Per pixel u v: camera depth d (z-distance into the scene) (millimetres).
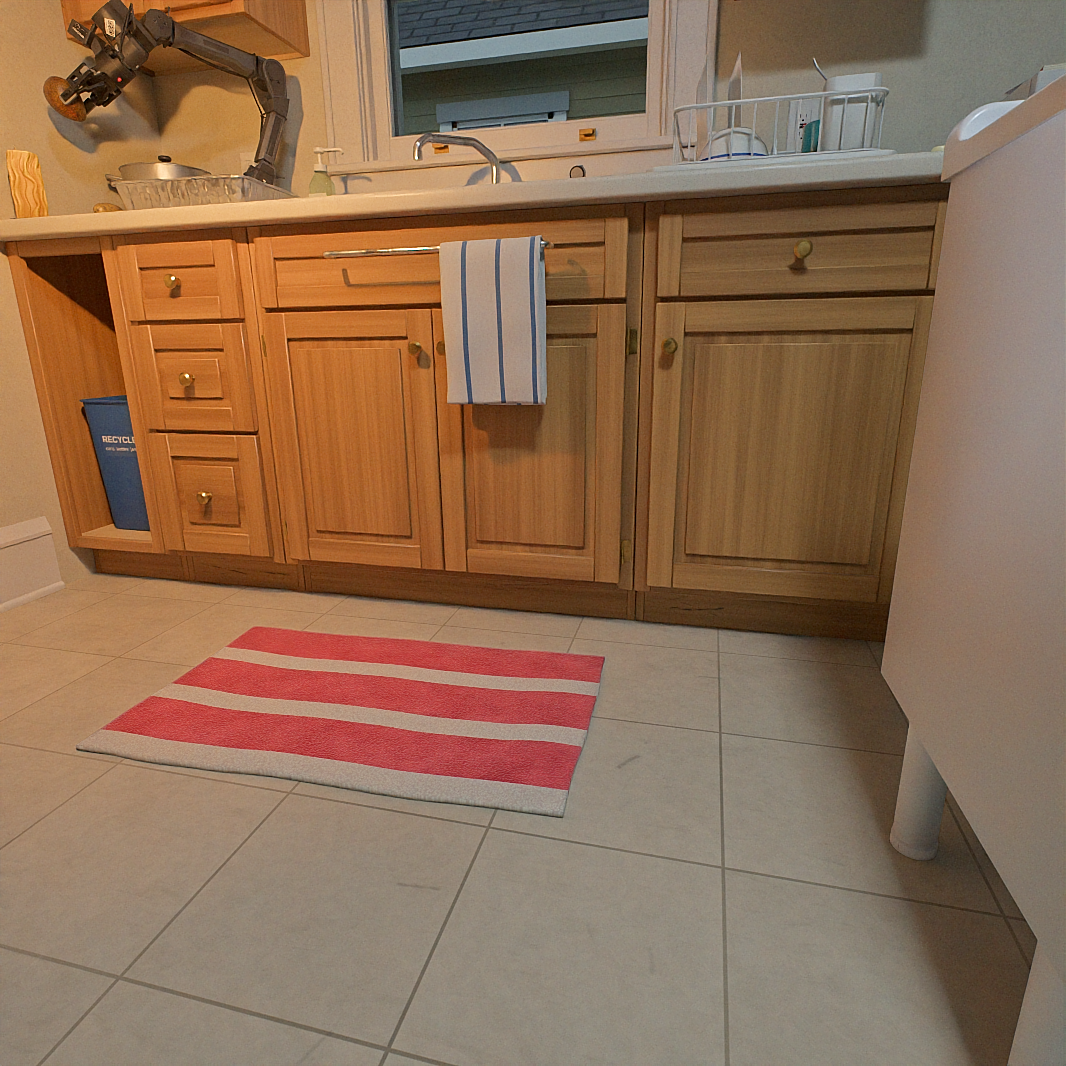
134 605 1699
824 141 1213
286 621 1589
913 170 1097
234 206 1407
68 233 1531
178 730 1134
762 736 1109
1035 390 546
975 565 640
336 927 761
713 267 1250
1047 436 526
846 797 961
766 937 740
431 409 1455
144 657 1418
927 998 670
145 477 1722
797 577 1355
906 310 1183
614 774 1018
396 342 1444
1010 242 600
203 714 1186
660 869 836
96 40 1581
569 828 908
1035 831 517
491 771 1014
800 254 1176
